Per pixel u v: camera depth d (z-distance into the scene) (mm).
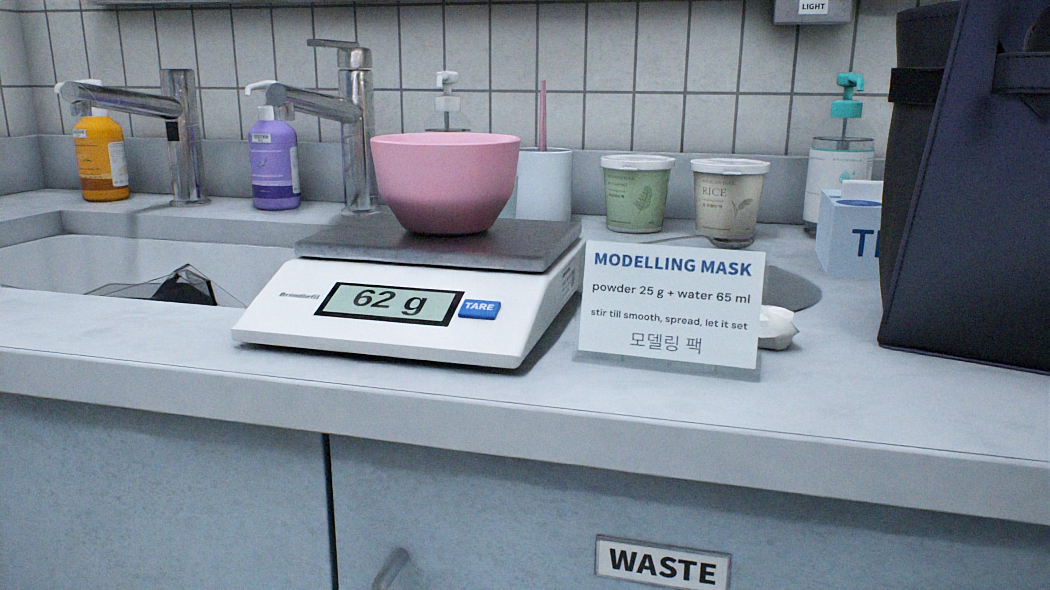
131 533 538
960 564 398
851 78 804
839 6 848
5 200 1085
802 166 918
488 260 521
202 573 531
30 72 1171
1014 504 364
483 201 552
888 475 375
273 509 501
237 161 1106
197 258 974
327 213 997
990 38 460
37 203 1061
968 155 471
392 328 480
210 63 1093
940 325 487
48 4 1134
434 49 1007
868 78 889
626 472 432
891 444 375
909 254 493
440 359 463
